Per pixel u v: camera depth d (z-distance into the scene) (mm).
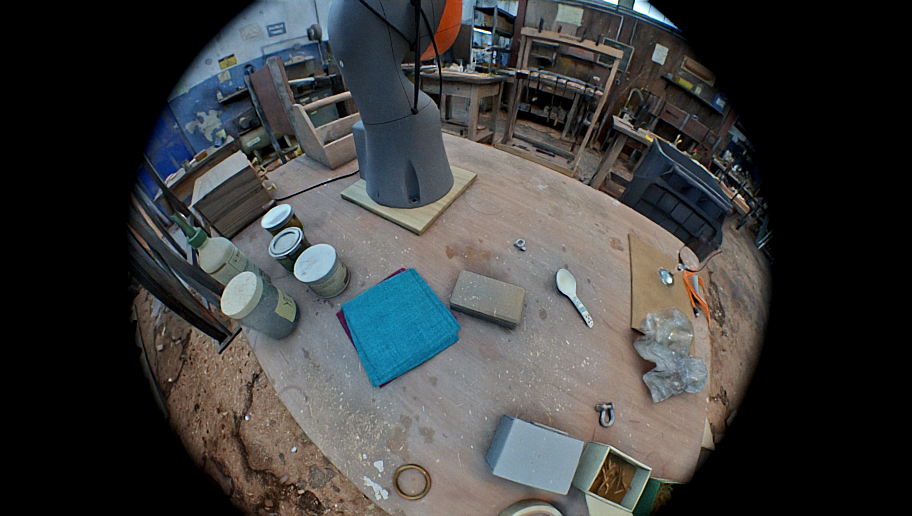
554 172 603
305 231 415
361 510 507
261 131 1940
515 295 303
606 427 207
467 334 296
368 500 542
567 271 341
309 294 324
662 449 165
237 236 406
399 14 170
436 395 244
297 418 208
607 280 358
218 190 317
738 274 1306
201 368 725
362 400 234
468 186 524
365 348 264
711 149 1445
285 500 454
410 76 1875
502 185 534
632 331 293
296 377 241
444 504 161
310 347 270
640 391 230
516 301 297
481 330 300
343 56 207
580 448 163
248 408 690
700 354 247
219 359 790
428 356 271
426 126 338
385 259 374
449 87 1658
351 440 202
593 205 508
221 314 970
